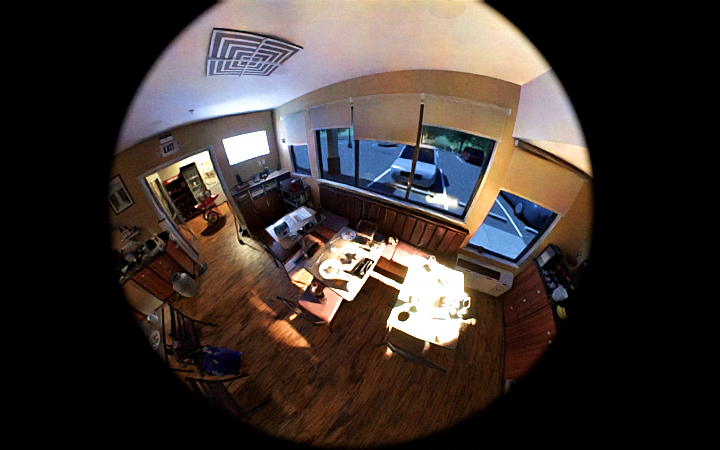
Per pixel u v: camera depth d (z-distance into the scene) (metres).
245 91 0.950
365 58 0.711
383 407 0.388
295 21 0.263
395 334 0.794
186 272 1.133
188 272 1.175
